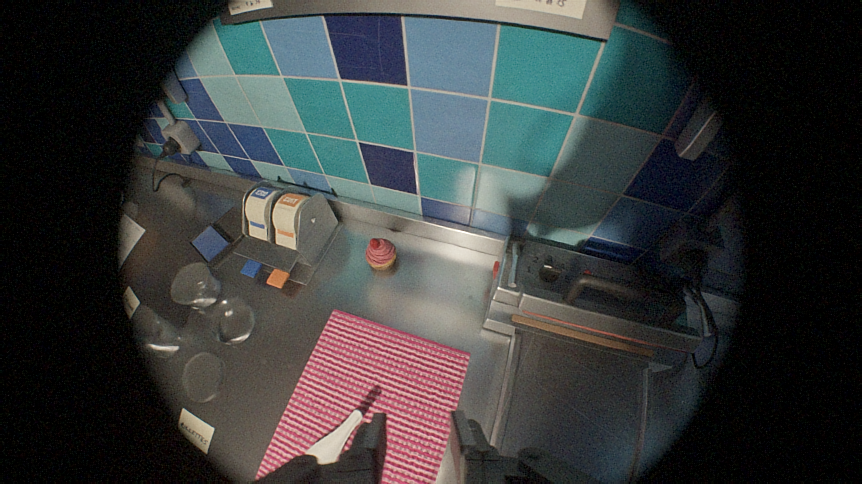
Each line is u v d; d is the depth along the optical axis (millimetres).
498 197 473
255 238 560
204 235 628
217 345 497
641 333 341
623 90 272
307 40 334
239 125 522
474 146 402
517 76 301
